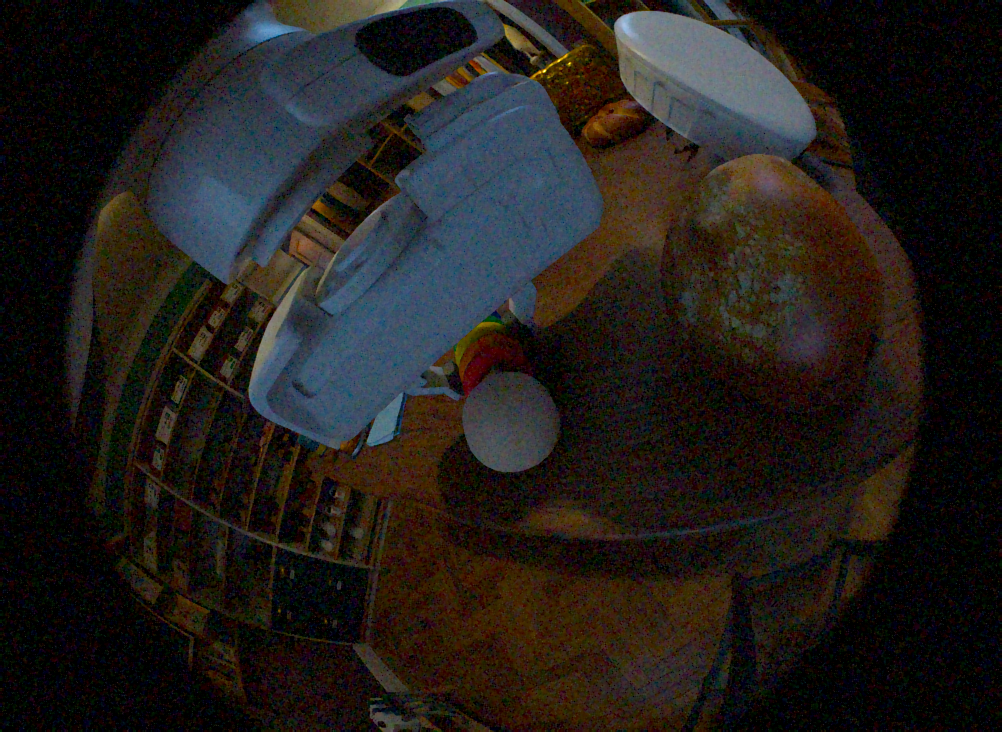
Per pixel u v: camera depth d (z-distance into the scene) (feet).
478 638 2.762
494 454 0.354
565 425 0.431
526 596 2.813
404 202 0.291
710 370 0.264
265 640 1.994
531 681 1.829
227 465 3.660
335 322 0.317
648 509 0.270
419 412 0.831
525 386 0.380
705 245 0.189
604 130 0.730
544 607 2.554
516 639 2.440
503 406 0.355
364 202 8.088
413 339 0.393
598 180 0.726
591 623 2.046
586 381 0.442
